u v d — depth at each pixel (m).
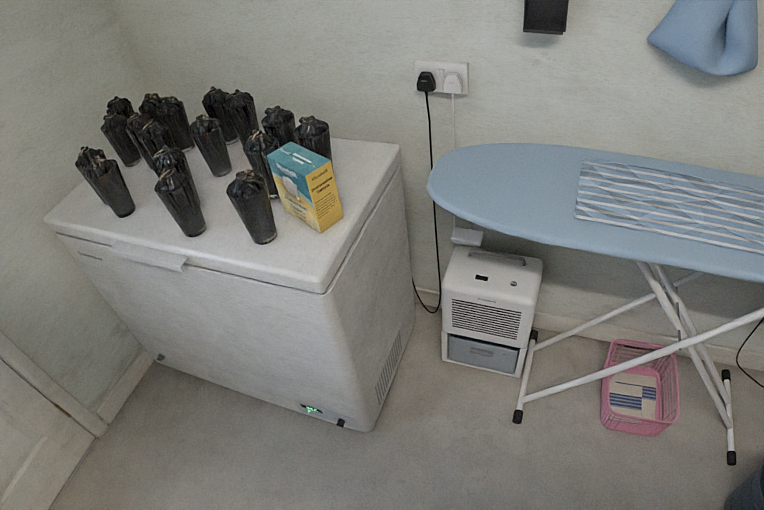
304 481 1.504
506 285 1.415
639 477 1.368
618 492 1.347
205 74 1.490
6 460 1.292
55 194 1.364
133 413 1.744
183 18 1.349
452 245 1.682
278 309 1.138
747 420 1.424
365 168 1.240
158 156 1.080
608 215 0.966
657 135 1.117
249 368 1.506
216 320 1.323
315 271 0.995
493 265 1.478
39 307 1.372
